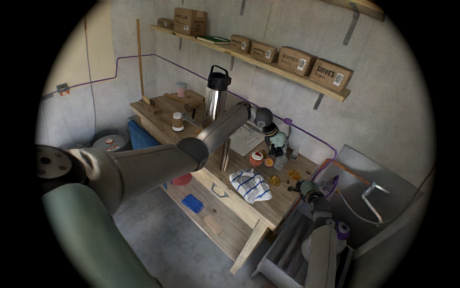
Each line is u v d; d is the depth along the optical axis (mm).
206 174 870
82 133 1519
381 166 822
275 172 929
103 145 1516
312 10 756
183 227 1473
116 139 1612
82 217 101
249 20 970
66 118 1337
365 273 895
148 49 1610
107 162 236
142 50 1571
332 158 989
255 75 1095
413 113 658
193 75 1454
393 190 819
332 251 444
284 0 810
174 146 422
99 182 216
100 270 82
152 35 1562
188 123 1120
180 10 1029
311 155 1066
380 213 904
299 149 1103
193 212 1363
